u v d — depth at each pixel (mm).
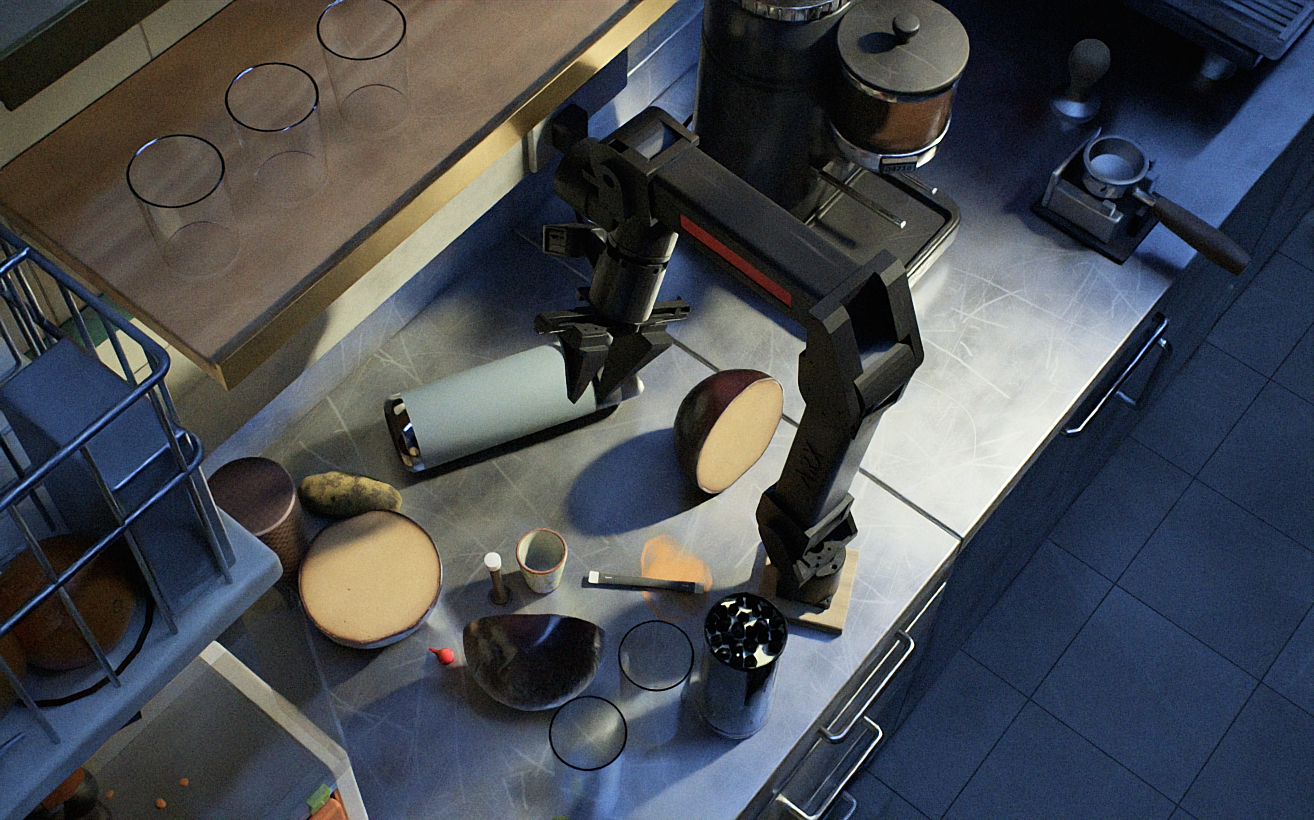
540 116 1279
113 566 896
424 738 1543
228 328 1145
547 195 1879
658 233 1410
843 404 1278
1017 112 1974
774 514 1515
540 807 1512
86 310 1371
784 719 1564
